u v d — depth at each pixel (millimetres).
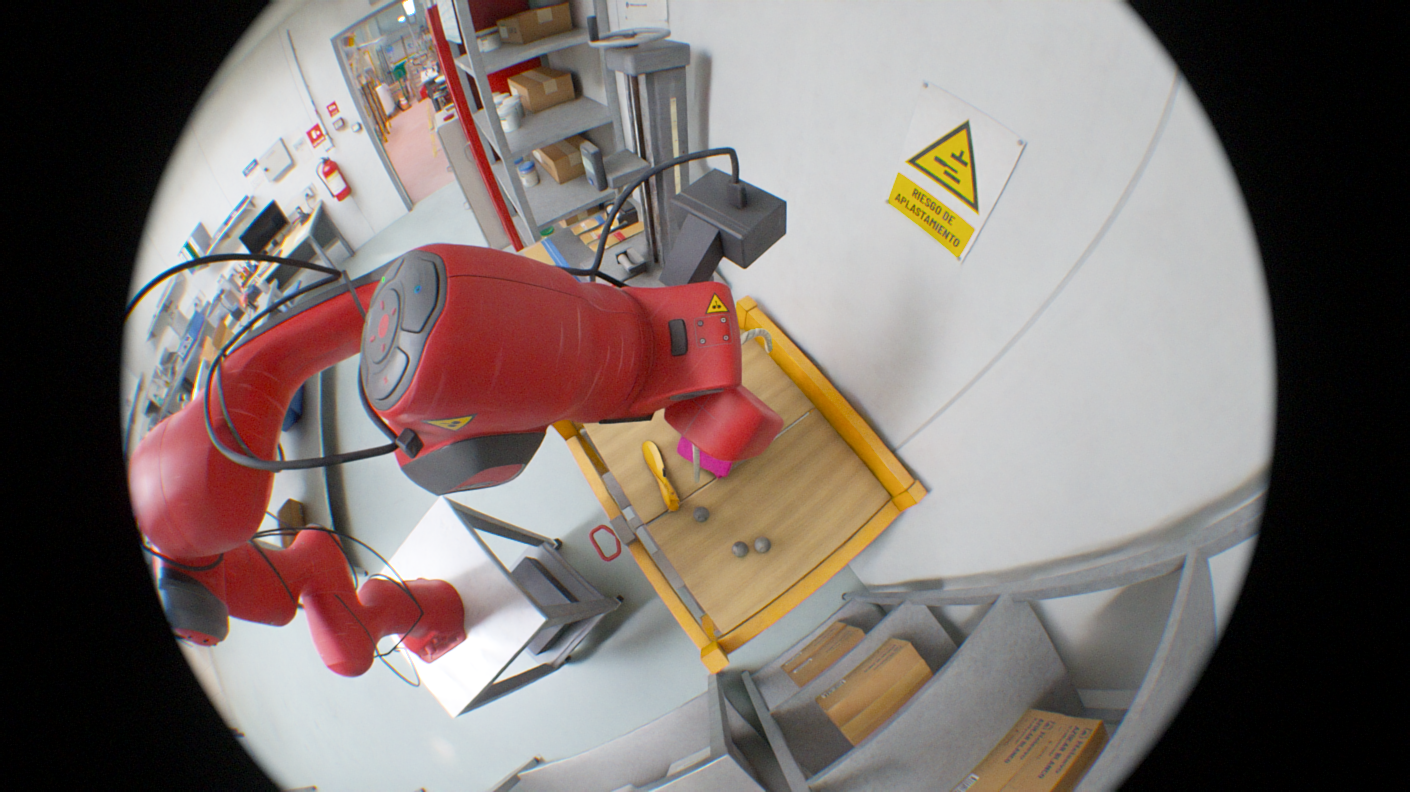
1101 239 226
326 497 1302
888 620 822
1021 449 473
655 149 722
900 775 335
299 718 687
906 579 1031
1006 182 306
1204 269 98
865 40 327
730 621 661
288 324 151
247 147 915
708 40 538
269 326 141
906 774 334
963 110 291
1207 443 132
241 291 1434
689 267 243
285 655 917
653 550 1473
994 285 404
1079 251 262
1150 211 145
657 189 826
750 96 572
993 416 507
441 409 129
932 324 545
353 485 1551
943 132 336
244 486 110
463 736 992
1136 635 234
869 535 749
